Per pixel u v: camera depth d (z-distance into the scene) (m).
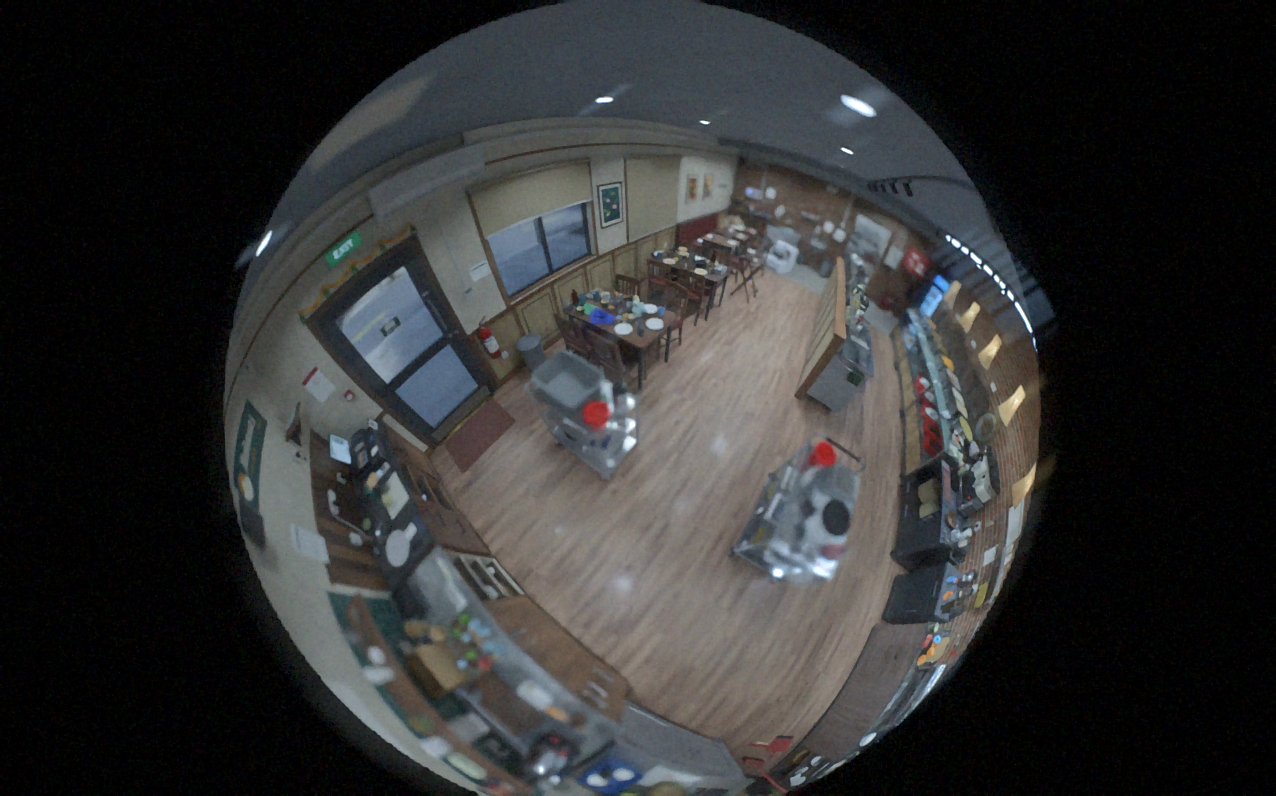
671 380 3.106
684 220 4.410
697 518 2.177
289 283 0.516
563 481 2.411
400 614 0.865
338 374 1.271
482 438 2.690
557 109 1.176
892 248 3.364
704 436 2.658
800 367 3.228
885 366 3.298
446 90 0.271
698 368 3.214
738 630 1.566
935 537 1.104
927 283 2.846
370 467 1.388
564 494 2.336
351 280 1.056
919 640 0.551
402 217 1.152
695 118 1.745
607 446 2.052
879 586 1.498
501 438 2.693
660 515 2.209
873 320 4.171
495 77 0.343
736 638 1.526
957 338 1.896
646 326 2.554
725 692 1.230
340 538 0.853
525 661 0.886
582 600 1.784
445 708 0.484
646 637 1.596
